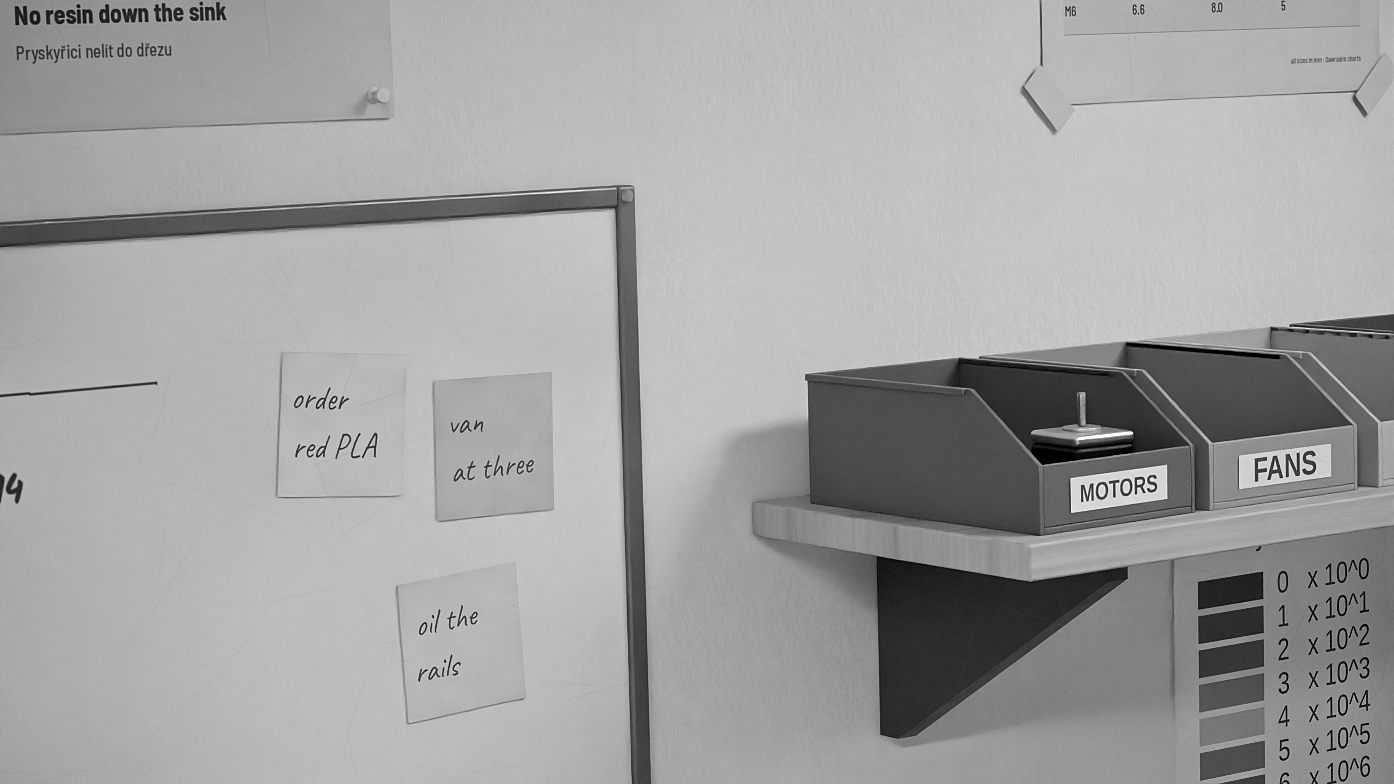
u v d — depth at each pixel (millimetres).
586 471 1963
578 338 1954
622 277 1965
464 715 1926
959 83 2118
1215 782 2284
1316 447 2002
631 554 1981
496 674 1936
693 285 2010
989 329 2145
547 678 1957
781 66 2037
